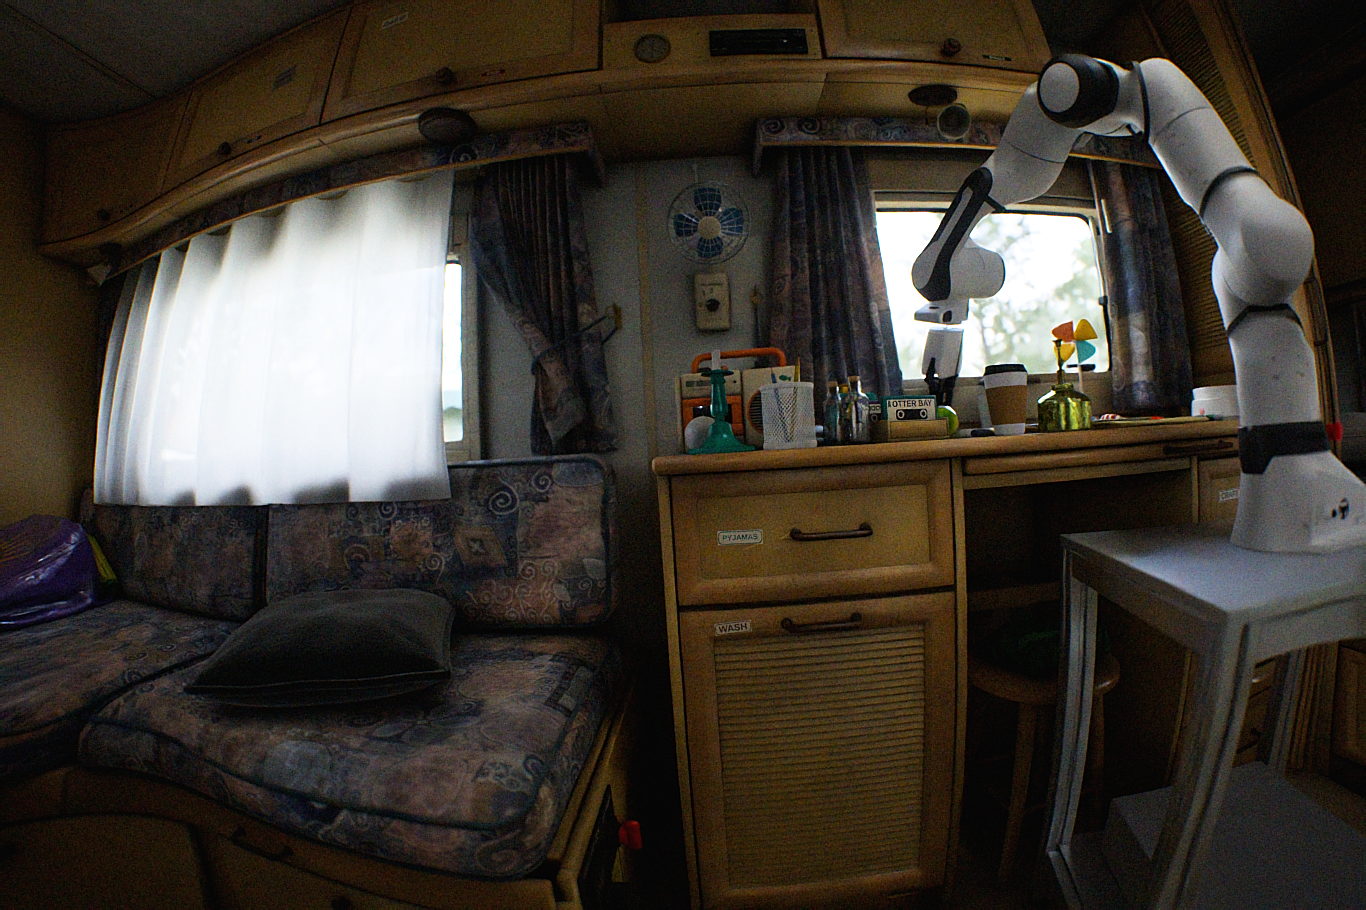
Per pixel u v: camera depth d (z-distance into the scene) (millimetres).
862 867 689
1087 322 1053
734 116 1040
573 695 730
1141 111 509
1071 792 632
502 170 1085
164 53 801
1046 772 1020
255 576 969
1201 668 340
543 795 509
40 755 443
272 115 914
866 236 1139
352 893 445
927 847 680
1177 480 726
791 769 693
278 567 952
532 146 1015
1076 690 639
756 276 1191
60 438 957
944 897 676
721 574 702
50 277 927
